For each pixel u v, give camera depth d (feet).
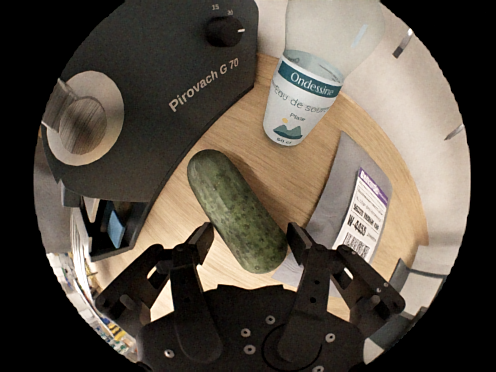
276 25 0.240
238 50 0.276
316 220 0.382
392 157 0.365
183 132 0.368
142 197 0.327
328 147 0.509
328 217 0.366
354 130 0.464
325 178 0.472
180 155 0.430
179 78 0.210
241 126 0.507
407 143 0.267
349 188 0.382
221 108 0.472
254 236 0.259
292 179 0.464
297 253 0.238
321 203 0.407
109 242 0.234
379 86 0.221
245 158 0.474
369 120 0.352
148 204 0.377
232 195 0.283
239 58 0.315
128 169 0.226
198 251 0.213
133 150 0.218
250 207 0.289
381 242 0.404
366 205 0.362
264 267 0.236
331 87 0.174
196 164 0.291
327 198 0.403
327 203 0.393
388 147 0.354
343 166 0.418
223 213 0.268
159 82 0.171
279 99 0.265
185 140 0.404
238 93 0.494
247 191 0.314
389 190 0.400
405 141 0.274
